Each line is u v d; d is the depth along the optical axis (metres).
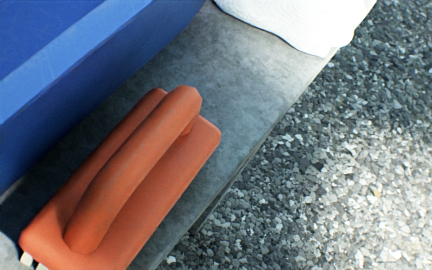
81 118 0.502
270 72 0.620
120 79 0.523
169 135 0.423
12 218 0.454
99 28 0.340
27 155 0.437
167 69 0.579
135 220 0.438
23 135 0.391
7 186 0.450
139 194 0.450
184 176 0.472
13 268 0.435
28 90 0.304
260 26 0.639
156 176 0.462
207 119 0.563
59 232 0.414
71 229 0.405
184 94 0.442
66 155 0.497
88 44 0.332
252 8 0.635
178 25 0.565
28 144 0.417
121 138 0.470
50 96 0.381
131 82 0.557
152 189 0.455
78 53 0.326
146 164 0.406
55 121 0.436
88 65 0.405
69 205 0.427
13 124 0.356
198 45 0.608
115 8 0.352
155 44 0.540
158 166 0.467
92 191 0.391
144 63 0.560
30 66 0.312
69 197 0.430
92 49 0.332
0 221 0.450
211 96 0.579
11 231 0.449
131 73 0.544
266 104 0.596
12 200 0.462
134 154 0.402
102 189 0.389
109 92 0.523
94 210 0.390
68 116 0.459
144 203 0.447
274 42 0.645
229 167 0.543
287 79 0.623
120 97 0.545
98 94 0.492
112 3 0.353
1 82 0.301
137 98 0.550
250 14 0.633
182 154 0.480
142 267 0.468
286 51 0.644
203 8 0.637
